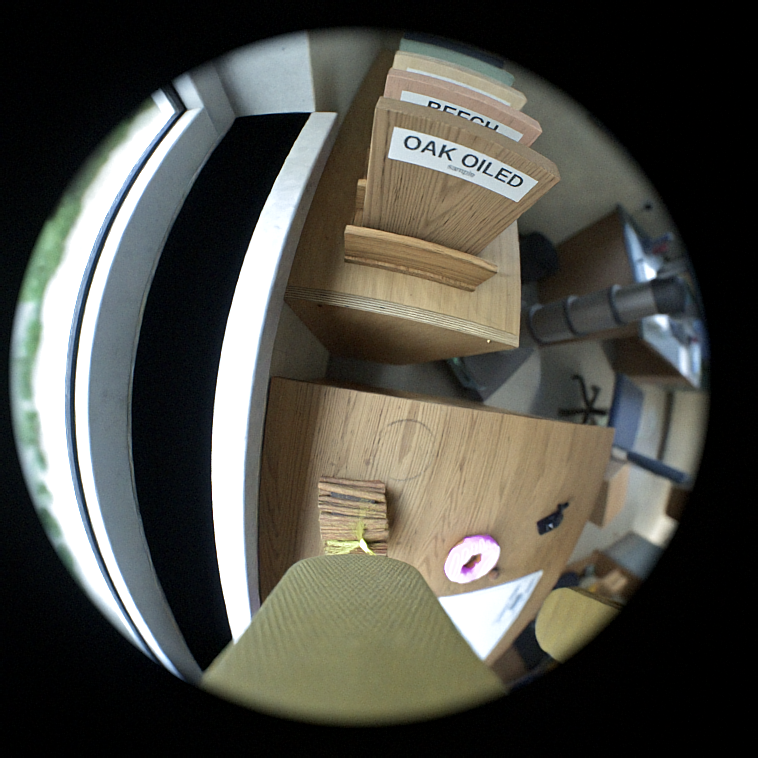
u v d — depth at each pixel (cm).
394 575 12.0
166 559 15.7
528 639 68.4
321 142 16.4
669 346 52.0
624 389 79.9
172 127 10.4
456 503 29.9
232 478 16.3
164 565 15.7
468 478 29.9
